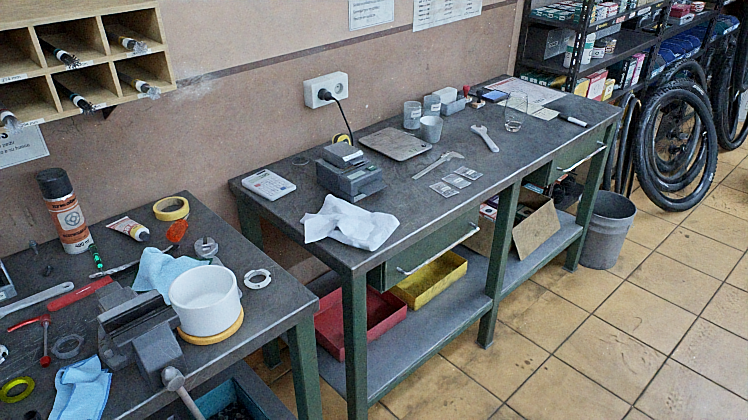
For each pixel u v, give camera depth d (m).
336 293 1.955
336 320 1.902
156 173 1.453
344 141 1.746
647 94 3.323
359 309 1.374
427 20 1.966
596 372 2.058
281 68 1.601
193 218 1.395
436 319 1.914
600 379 2.030
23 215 1.256
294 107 1.697
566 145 1.857
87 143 1.292
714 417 1.890
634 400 1.950
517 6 2.347
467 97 2.172
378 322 1.895
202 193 1.585
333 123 1.848
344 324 1.426
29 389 0.924
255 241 1.725
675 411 1.911
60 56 0.959
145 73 1.190
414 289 2.045
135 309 0.915
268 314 1.094
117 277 1.182
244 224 1.684
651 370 2.067
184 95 1.418
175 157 1.474
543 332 2.236
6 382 0.946
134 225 1.304
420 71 2.063
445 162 1.723
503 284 2.078
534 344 2.179
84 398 0.901
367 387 1.660
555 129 1.947
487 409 1.914
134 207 1.449
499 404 1.933
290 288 1.163
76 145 1.276
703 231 2.871
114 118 1.313
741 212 3.033
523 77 2.574
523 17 2.394
